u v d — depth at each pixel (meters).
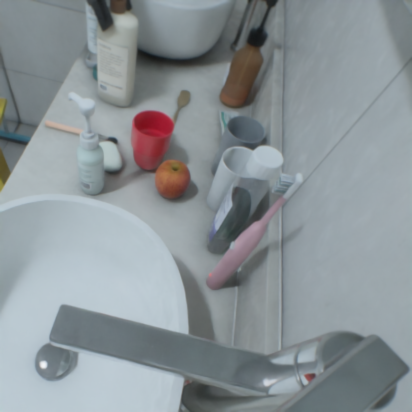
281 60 0.606
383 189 0.245
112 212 0.365
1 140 1.681
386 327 0.209
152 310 0.399
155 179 0.525
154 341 0.191
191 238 0.517
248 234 0.346
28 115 1.697
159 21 0.637
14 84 1.545
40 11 1.230
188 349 0.191
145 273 0.400
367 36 0.326
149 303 0.406
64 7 1.198
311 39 0.485
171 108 0.668
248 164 0.364
